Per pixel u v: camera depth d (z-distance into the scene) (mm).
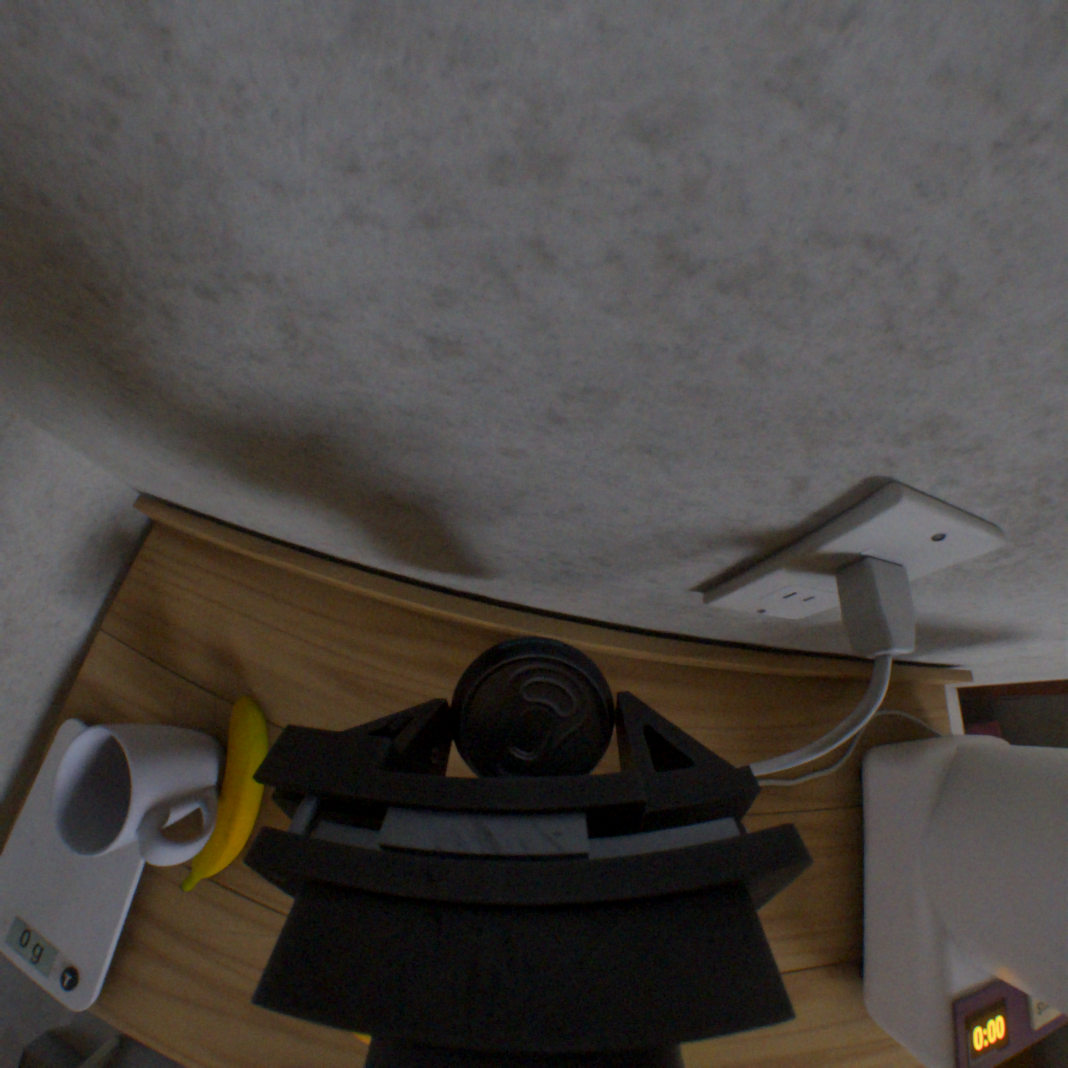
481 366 78
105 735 144
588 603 240
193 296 64
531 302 61
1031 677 320
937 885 140
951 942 120
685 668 301
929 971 117
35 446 179
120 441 164
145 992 113
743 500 102
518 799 56
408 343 74
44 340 80
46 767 159
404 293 62
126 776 157
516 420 92
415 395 90
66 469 209
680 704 286
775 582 133
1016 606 120
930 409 53
